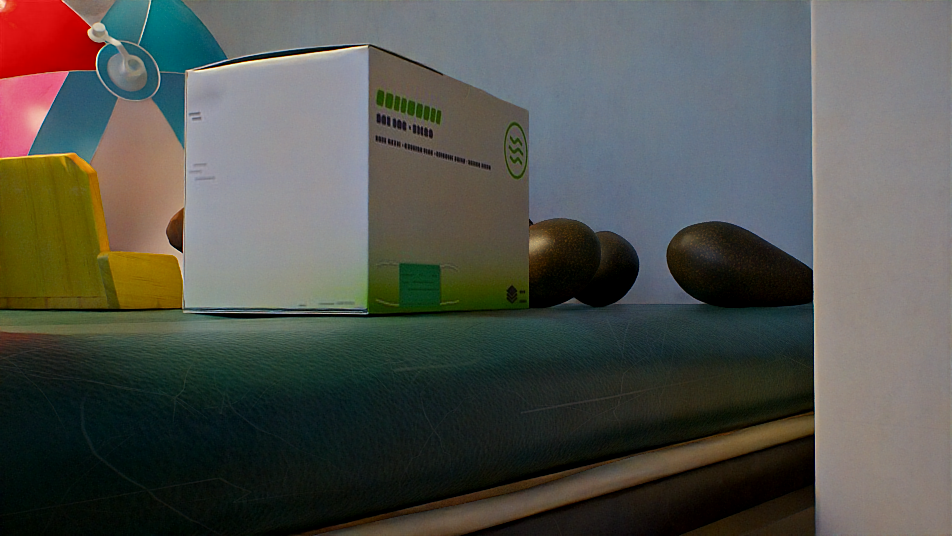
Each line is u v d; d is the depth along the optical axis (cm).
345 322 41.0
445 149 54.5
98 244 59.0
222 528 26.6
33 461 22.6
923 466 43.0
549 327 43.5
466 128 56.7
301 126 49.3
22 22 75.7
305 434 28.6
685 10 129.5
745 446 51.0
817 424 45.9
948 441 42.4
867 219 44.7
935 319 42.8
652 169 132.0
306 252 49.0
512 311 55.8
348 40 169.0
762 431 52.8
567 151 140.6
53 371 25.0
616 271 84.1
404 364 33.7
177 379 27.1
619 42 135.6
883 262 44.2
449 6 154.9
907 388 43.4
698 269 73.9
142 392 25.9
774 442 53.8
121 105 77.5
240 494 26.6
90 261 59.5
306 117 49.2
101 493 23.5
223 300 51.1
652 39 132.5
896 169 43.9
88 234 59.0
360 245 47.6
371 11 165.7
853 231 45.0
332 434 29.3
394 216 49.6
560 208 141.1
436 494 33.7
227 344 30.4
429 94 52.9
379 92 48.4
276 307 49.6
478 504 35.0
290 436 28.2
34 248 60.6
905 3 43.8
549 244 72.9
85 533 23.3
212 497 25.9
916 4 43.5
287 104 49.7
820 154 46.0
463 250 56.2
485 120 58.9
